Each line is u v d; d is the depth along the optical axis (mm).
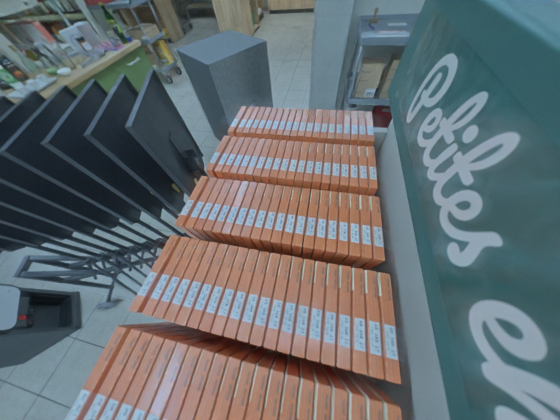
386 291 150
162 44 2871
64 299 1279
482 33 114
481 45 114
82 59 1395
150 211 580
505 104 93
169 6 4041
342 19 1335
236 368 131
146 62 1673
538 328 68
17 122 419
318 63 1595
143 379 132
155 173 526
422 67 182
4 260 1538
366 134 260
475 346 91
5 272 1479
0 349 947
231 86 1467
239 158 249
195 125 2411
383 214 295
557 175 69
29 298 1093
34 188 422
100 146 356
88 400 128
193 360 135
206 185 235
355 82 1591
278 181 233
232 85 1467
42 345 1112
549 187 71
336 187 219
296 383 125
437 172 137
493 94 100
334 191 227
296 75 2972
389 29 1211
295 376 127
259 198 211
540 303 69
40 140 392
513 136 87
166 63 3077
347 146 247
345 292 152
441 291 118
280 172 230
